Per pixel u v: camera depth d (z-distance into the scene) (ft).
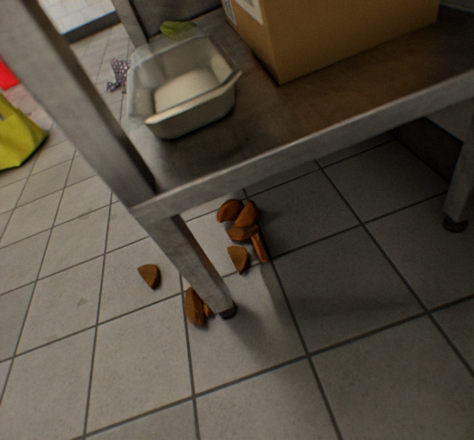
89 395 1.764
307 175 2.427
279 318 1.729
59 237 2.873
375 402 1.350
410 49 1.196
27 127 4.266
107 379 1.796
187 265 1.362
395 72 1.122
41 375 1.947
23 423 1.772
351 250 1.876
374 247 1.843
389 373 1.405
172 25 2.150
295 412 1.414
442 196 1.935
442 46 1.142
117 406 1.675
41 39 0.677
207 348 1.739
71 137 0.844
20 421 1.785
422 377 1.359
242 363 1.628
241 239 2.110
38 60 0.703
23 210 3.415
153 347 1.843
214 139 1.190
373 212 2.011
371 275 1.735
